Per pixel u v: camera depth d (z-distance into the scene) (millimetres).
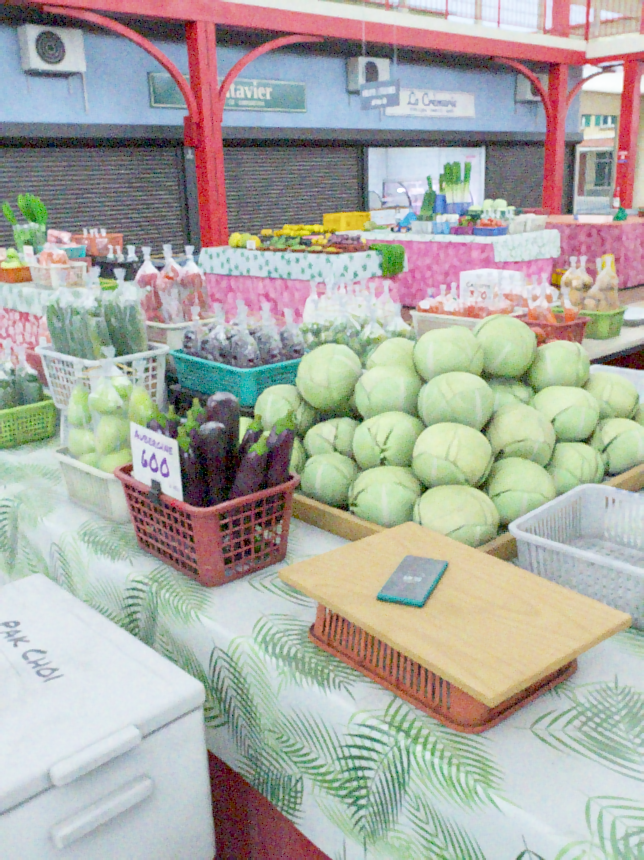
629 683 1200
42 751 1039
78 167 12177
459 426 1712
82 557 1729
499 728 1112
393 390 1881
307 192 15206
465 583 1287
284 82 14229
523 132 18781
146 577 1574
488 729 1108
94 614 1367
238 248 9023
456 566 1343
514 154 19174
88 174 12292
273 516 1563
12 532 2000
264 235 9157
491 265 9318
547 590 1257
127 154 12649
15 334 6434
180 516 1509
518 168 19388
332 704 1188
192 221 13569
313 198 15330
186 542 1521
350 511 1730
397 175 20369
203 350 2563
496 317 2056
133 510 1703
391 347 2192
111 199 12618
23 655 1253
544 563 1555
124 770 1097
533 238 9689
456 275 9684
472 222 9615
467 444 1655
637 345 3666
